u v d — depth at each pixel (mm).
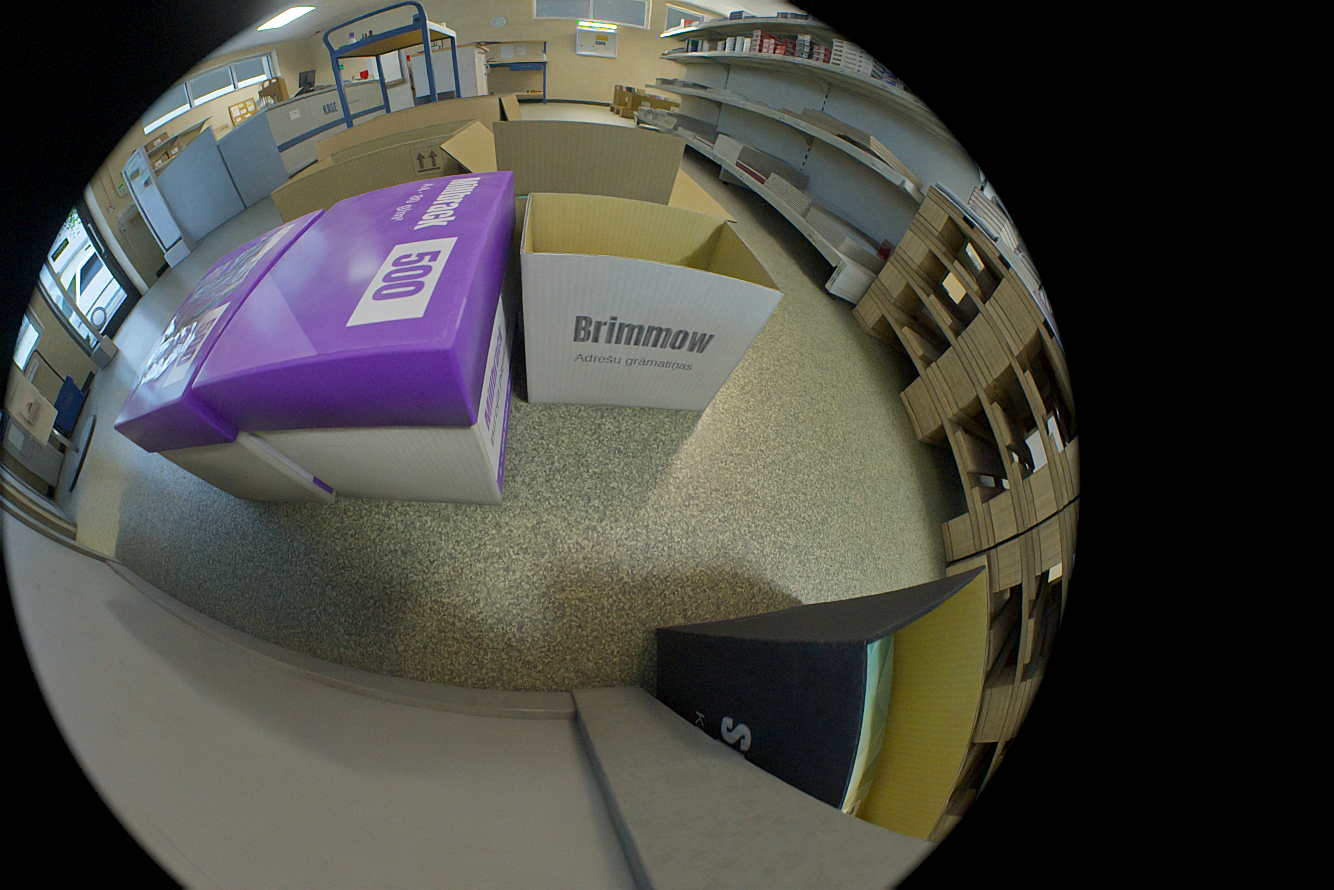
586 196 305
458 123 422
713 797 85
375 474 319
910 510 386
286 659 273
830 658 97
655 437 438
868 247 493
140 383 167
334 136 391
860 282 535
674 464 422
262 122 722
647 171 277
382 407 195
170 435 189
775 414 458
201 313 180
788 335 541
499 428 354
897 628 79
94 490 406
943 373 330
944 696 79
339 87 457
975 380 225
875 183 384
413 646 337
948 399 327
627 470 419
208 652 204
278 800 64
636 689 301
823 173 629
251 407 185
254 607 341
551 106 2570
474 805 108
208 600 336
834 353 534
